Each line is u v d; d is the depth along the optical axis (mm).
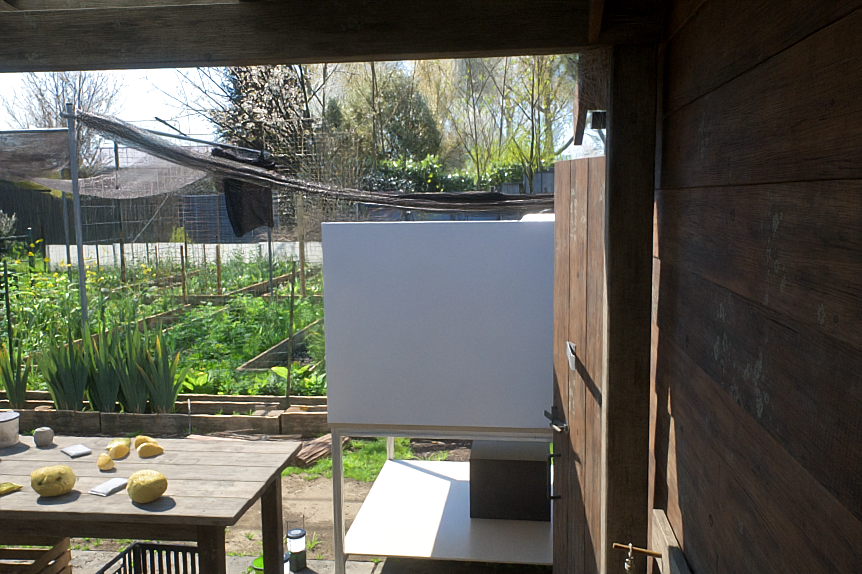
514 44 1434
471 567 3702
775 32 810
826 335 681
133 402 6004
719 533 1043
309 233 20426
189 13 1504
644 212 1436
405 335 3166
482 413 3163
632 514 1509
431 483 4178
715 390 1068
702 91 1134
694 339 1187
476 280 3099
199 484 2745
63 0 1753
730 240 985
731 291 991
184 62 1524
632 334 1466
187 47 1513
